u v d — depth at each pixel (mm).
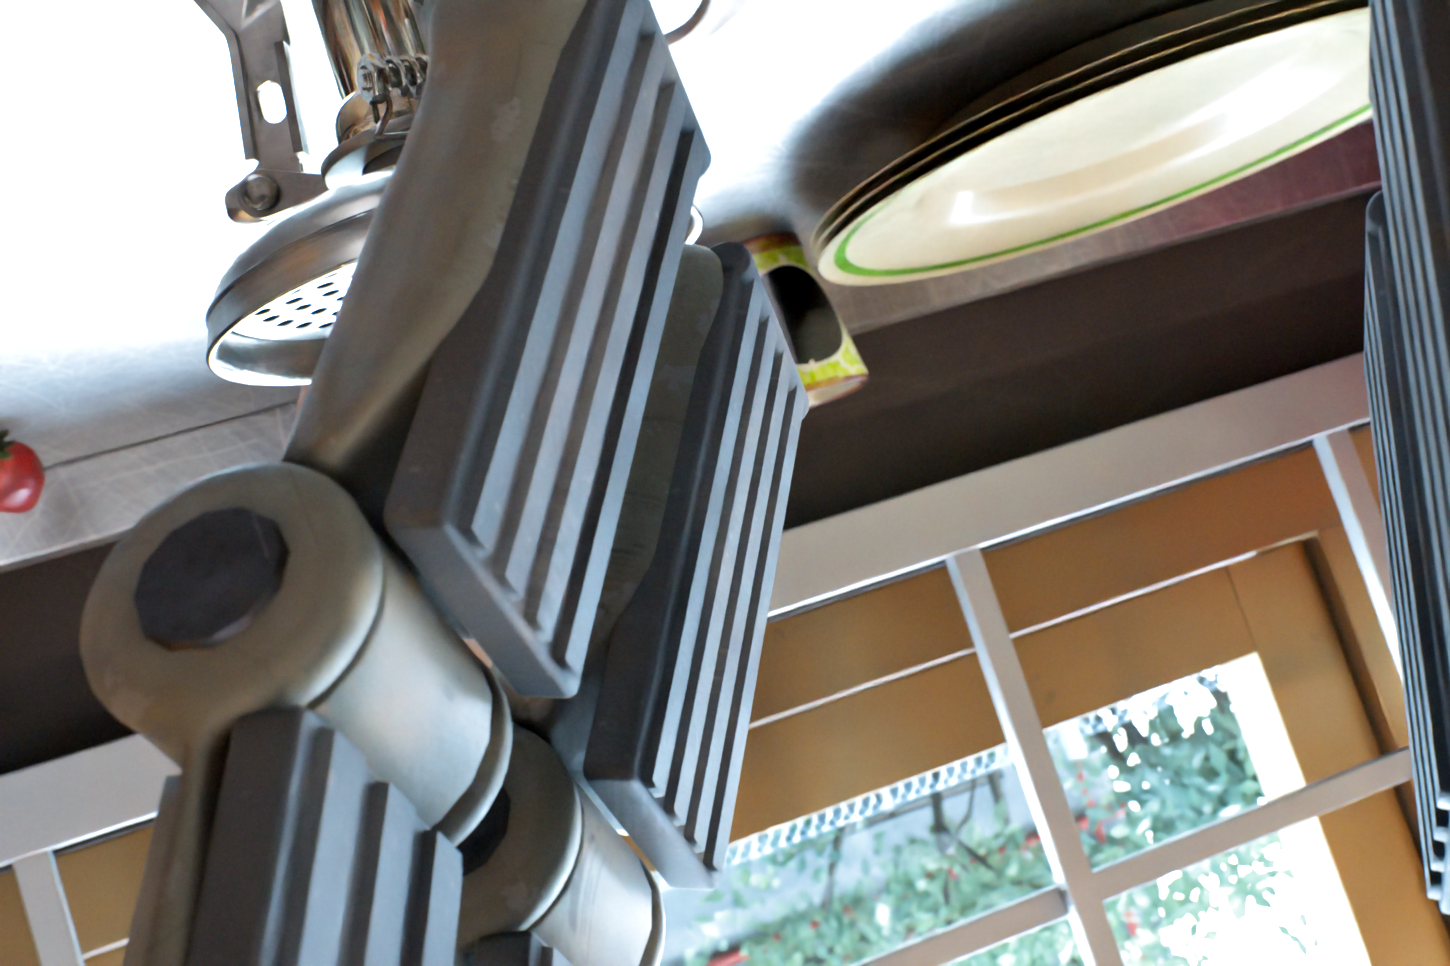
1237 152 628
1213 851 692
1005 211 622
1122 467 692
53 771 573
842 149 534
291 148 175
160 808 87
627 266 109
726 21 359
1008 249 653
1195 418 704
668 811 115
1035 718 673
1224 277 757
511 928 107
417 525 88
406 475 89
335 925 80
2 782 569
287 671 83
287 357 181
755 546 133
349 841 83
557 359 100
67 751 605
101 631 87
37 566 614
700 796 120
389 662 88
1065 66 496
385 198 103
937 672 792
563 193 101
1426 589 104
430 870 92
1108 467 690
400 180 104
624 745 111
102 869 679
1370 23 107
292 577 86
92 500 608
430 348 94
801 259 615
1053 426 723
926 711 787
